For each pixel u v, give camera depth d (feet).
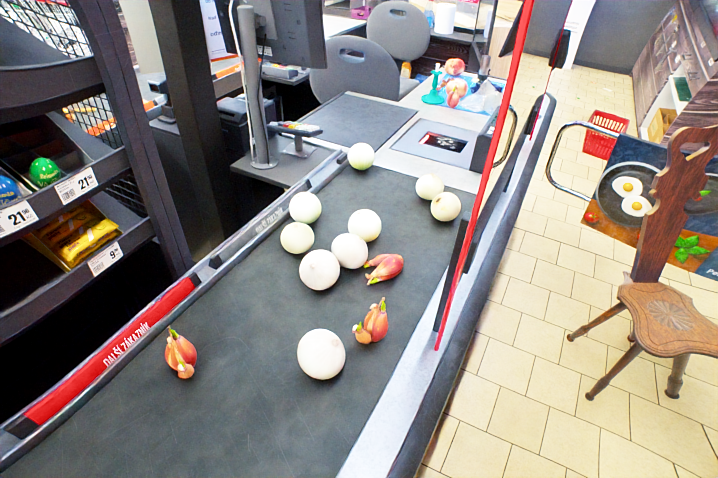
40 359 3.343
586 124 5.299
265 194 5.062
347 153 4.495
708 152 4.292
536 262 7.137
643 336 4.276
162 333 2.597
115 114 2.212
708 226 4.904
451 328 2.610
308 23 3.331
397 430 2.099
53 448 2.023
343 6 20.908
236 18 3.611
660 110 10.624
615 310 5.053
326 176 3.980
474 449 4.645
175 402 2.241
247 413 2.213
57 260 2.381
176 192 5.657
